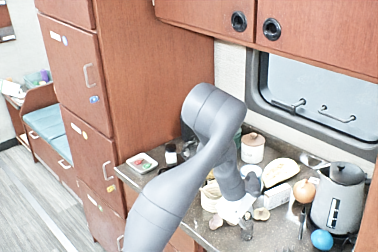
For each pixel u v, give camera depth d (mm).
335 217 1202
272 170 1492
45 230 2608
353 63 931
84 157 1954
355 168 1201
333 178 1169
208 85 721
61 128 2824
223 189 1093
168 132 1782
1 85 3219
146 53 1538
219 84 1846
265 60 1653
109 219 2016
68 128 1976
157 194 689
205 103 697
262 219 1325
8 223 2682
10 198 2910
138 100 1598
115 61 1458
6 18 3088
